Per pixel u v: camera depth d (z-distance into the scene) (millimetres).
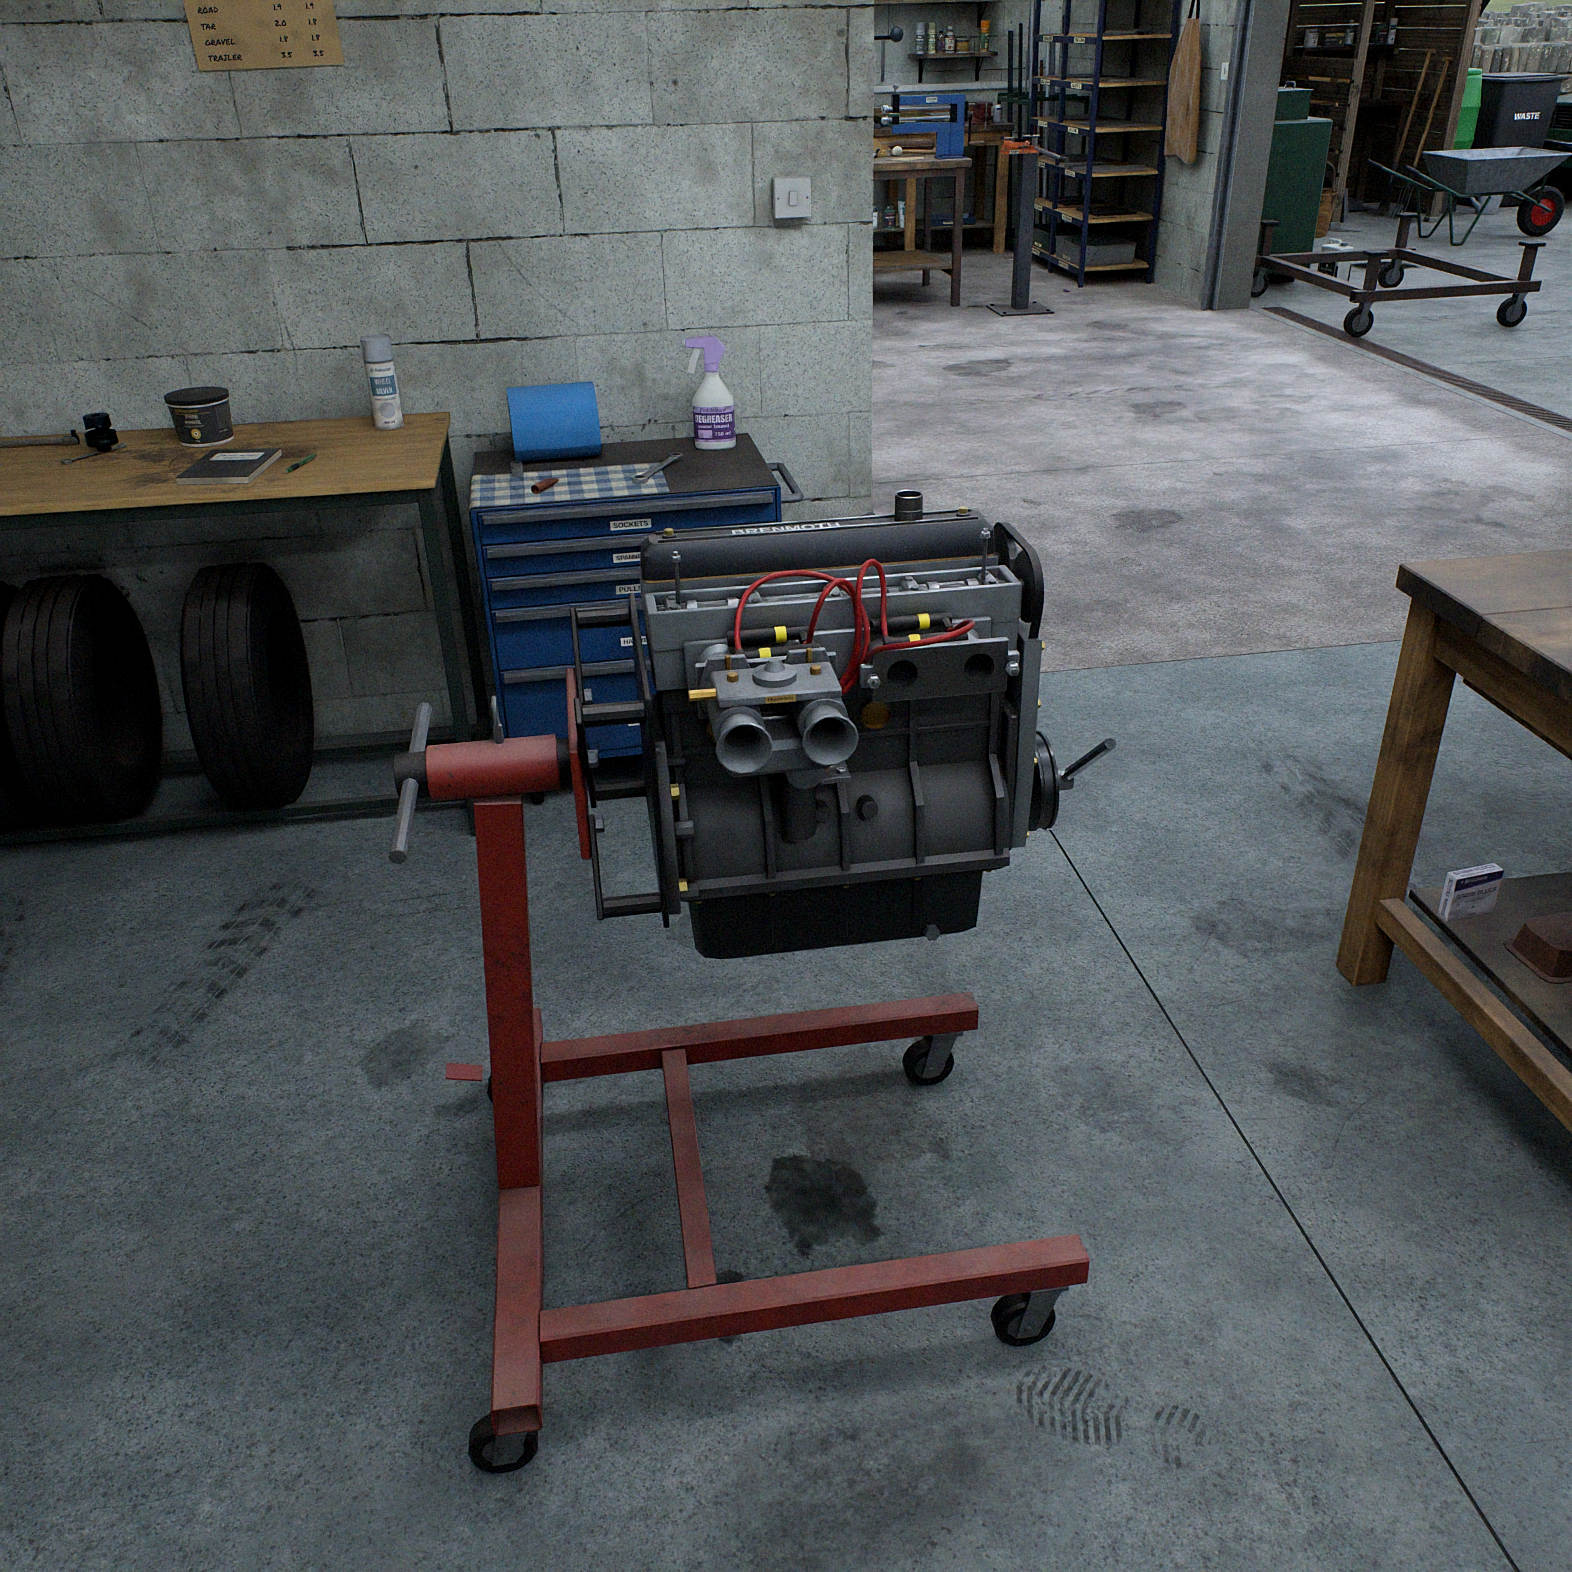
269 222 3143
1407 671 2418
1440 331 7893
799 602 1622
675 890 1703
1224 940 2848
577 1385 1960
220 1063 2584
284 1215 2252
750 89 3168
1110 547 4918
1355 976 2695
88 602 3107
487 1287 2114
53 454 3081
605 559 3097
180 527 3431
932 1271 1903
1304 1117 2394
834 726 1494
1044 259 10467
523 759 1723
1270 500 5333
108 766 3117
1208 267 8479
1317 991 2696
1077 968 2776
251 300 3213
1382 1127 2369
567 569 3092
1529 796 3330
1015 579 1669
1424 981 2716
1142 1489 1805
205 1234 2221
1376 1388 1928
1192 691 3878
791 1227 2203
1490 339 7677
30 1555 1766
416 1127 2422
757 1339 2020
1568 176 12624
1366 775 3437
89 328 3188
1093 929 2892
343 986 2781
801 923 1827
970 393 6920
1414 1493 1794
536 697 3224
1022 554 1683
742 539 1691
